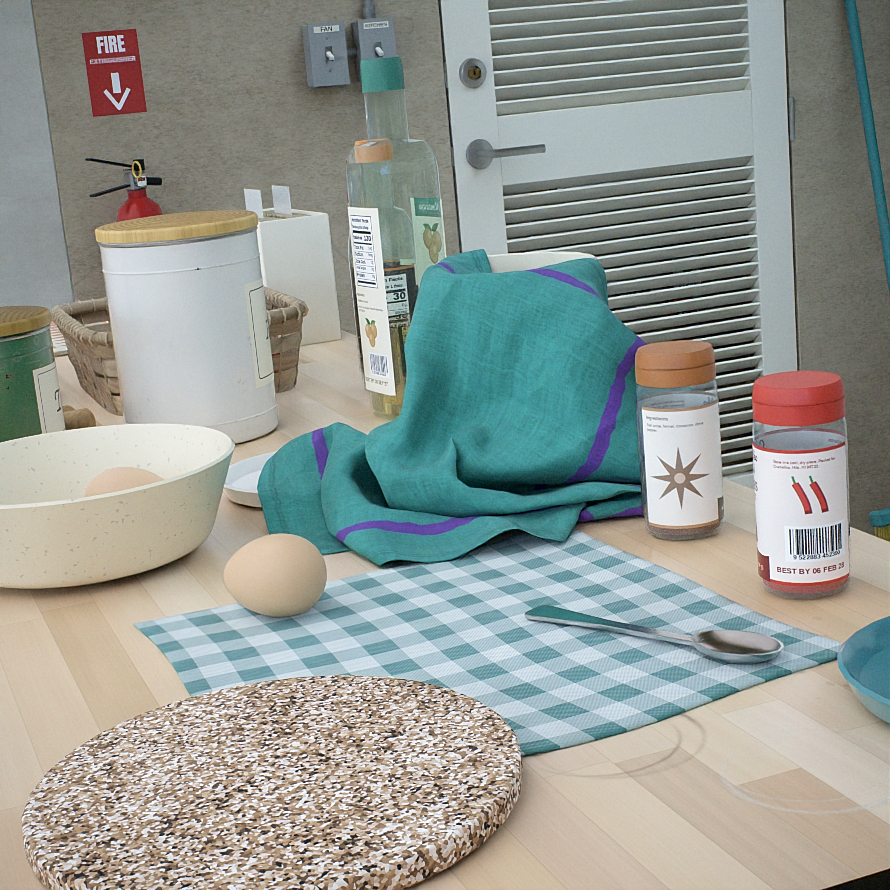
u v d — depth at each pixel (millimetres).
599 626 763
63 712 728
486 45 3213
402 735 635
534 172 3303
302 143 3108
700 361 871
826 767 606
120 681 759
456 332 992
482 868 554
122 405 1246
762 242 3536
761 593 800
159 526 892
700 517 888
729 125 3452
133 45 2956
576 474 949
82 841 574
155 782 615
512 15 3235
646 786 604
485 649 756
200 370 1201
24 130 2913
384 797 584
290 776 609
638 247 3455
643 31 3340
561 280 968
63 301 2995
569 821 582
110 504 865
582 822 581
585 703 683
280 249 1617
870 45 3544
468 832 557
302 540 817
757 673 697
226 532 993
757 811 577
